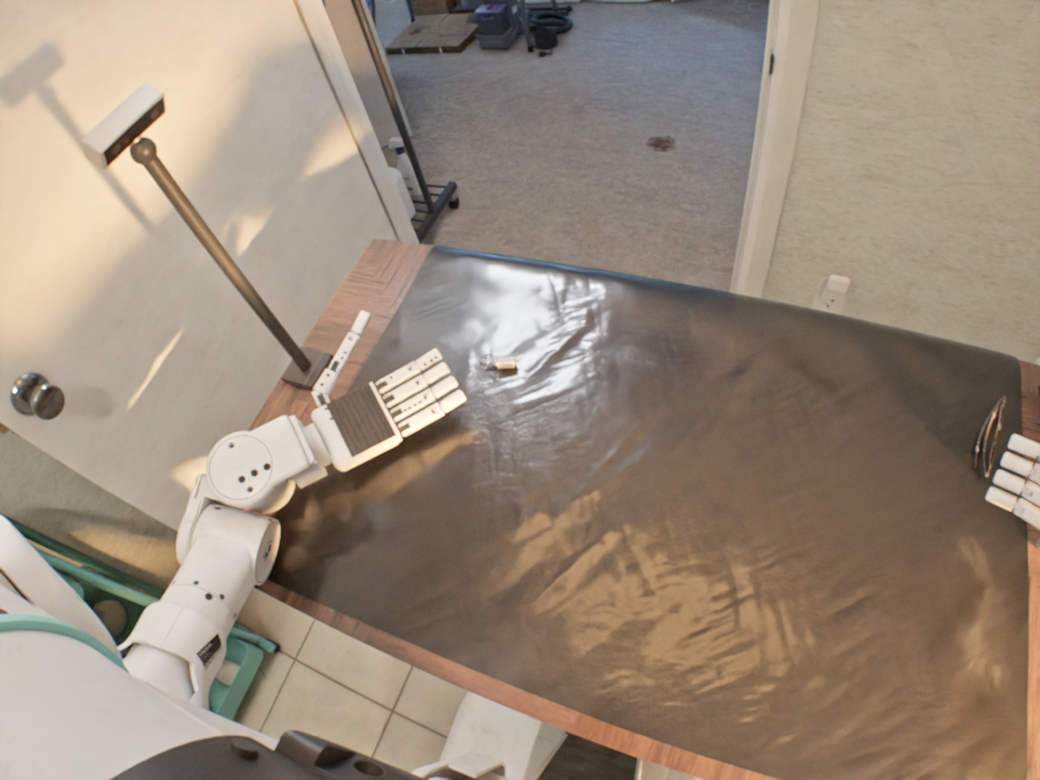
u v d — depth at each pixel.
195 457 1.066
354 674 1.347
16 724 0.083
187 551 0.576
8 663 0.098
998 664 0.436
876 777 0.417
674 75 2.479
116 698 0.103
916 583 0.498
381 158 1.489
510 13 2.824
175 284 0.944
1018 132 0.684
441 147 2.484
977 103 0.684
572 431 0.672
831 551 0.536
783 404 0.634
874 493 0.556
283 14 1.000
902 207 0.895
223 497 0.576
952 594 0.482
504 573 0.598
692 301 0.727
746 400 0.647
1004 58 0.616
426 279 0.855
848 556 0.529
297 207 1.189
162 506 1.006
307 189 1.205
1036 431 0.542
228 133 0.968
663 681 0.508
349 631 0.595
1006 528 0.499
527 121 2.468
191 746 0.091
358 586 0.620
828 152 0.881
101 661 0.121
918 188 0.850
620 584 0.567
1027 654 0.432
